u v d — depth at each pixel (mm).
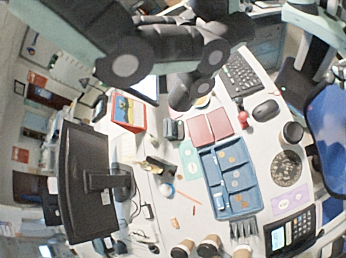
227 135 420
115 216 461
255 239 277
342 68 84
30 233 609
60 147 339
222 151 418
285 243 190
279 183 303
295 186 272
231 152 403
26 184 1843
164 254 396
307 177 256
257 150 367
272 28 590
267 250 206
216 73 85
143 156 572
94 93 2872
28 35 867
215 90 488
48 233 977
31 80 1822
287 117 336
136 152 598
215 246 261
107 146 584
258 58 914
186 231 395
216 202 362
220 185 391
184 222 410
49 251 1097
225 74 461
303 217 197
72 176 330
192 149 473
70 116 1453
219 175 383
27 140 3757
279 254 177
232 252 294
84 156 410
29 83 1841
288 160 306
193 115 507
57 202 910
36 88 2292
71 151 359
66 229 228
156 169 423
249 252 239
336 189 199
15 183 1428
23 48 1012
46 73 2069
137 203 526
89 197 362
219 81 489
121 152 650
